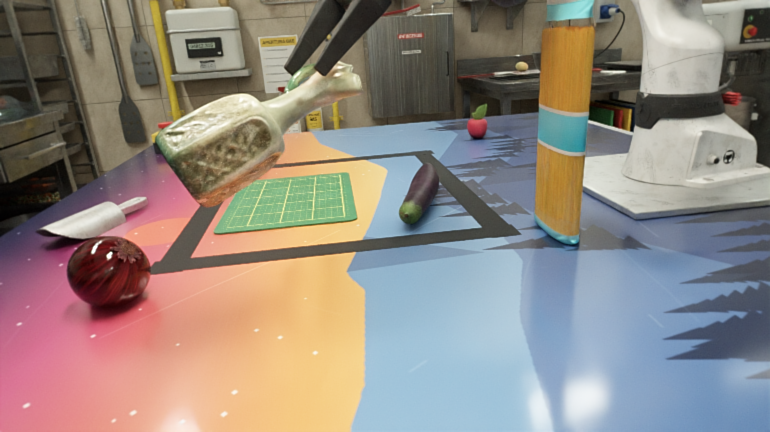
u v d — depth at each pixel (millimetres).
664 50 751
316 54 2710
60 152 2145
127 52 2569
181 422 366
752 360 392
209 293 559
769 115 2795
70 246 730
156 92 2651
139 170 1188
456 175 965
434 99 2679
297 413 367
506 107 2261
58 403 395
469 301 506
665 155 785
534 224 696
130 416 376
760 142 2870
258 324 490
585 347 421
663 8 761
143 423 368
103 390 407
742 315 451
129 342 474
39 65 2255
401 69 2602
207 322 500
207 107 430
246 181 456
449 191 868
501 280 545
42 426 372
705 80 743
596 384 377
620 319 458
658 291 501
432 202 817
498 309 488
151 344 468
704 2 2940
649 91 787
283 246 677
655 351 410
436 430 343
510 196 821
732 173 794
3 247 744
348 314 497
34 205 2314
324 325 480
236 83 2697
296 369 418
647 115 792
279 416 366
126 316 522
